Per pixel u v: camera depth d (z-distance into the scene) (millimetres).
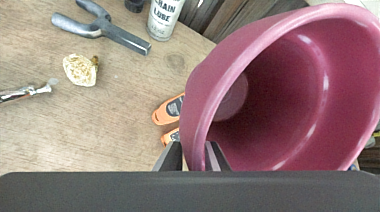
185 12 503
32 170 210
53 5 294
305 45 105
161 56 369
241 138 174
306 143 139
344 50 96
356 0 292
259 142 163
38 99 238
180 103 316
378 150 1025
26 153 212
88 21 315
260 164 143
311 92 132
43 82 247
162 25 335
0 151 202
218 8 395
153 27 347
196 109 67
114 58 314
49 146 225
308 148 136
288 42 104
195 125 64
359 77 101
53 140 230
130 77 316
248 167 140
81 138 246
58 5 298
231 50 64
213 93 58
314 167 125
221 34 546
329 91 123
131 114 293
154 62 354
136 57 338
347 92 112
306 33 96
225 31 531
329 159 121
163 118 289
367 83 99
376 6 293
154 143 294
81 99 264
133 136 282
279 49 119
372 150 1050
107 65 303
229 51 65
